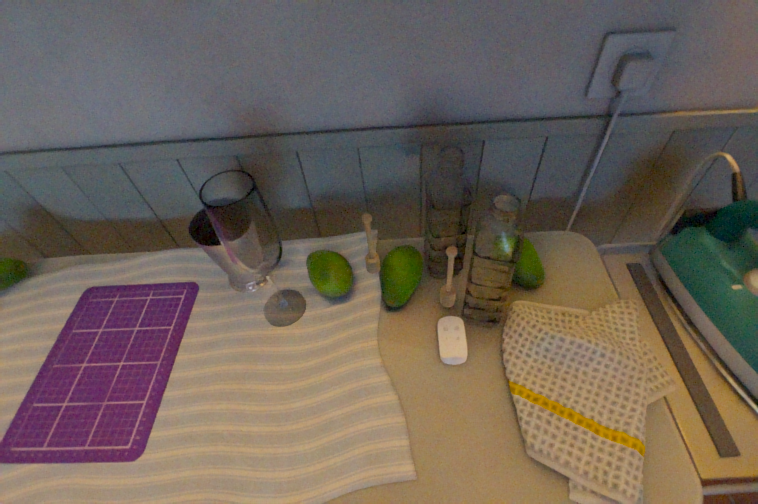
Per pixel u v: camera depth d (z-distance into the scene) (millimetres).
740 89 542
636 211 718
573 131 578
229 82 523
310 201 688
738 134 592
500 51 498
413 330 505
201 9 455
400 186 664
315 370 478
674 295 516
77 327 532
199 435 437
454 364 471
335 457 415
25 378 492
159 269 592
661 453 400
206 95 537
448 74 521
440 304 527
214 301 550
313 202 688
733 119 565
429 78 524
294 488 398
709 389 454
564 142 599
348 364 480
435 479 397
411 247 523
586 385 423
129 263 603
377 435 426
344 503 389
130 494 403
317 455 417
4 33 468
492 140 595
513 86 535
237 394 464
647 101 554
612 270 567
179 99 541
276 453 421
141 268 595
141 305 549
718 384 457
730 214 465
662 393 432
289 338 507
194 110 554
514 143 600
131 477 413
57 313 552
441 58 504
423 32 479
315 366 481
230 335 515
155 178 640
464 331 487
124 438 436
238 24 468
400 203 694
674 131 587
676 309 511
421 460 409
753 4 457
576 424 403
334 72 516
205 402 459
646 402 408
